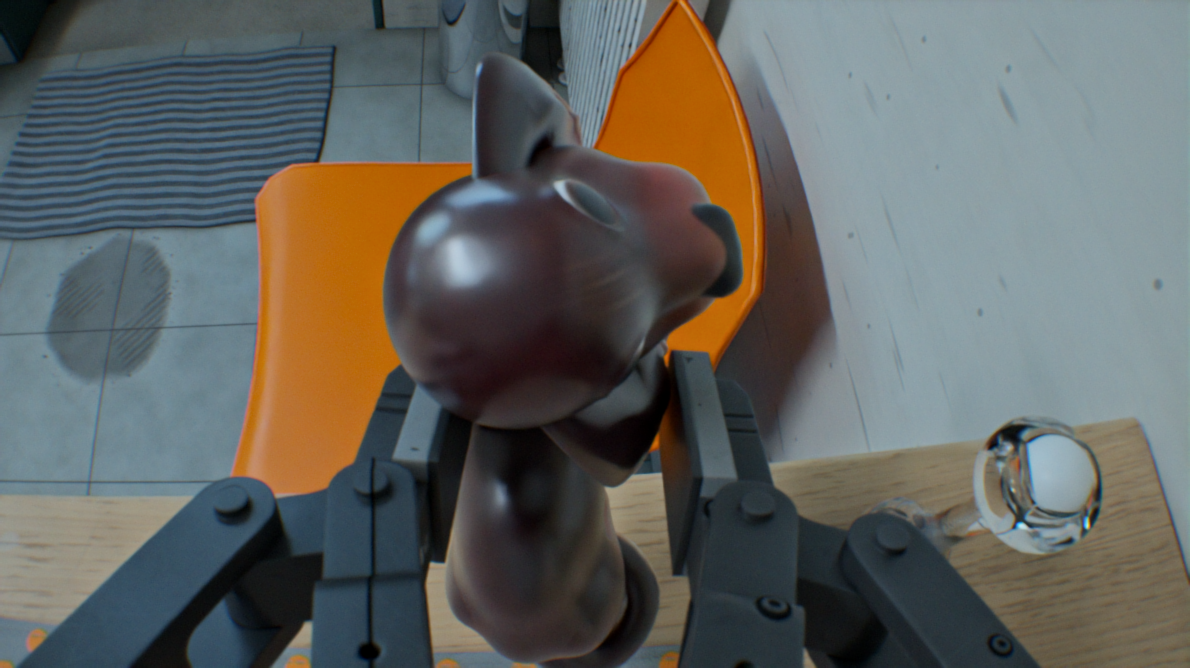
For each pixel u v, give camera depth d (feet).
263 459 2.471
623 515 0.794
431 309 0.314
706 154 2.202
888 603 0.291
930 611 0.284
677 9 2.238
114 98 4.931
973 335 1.426
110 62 5.120
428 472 0.349
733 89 2.058
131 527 0.702
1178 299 0.918
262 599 0.308
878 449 1.813
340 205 2.976
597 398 0.343
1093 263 1.091
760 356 2.587
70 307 4.150
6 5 4.688
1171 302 0.931
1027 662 0.260
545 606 0.499
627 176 0.358
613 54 3.240
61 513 0.692
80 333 4.085
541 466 0.479
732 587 0.291
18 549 0.663
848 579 0.319
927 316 1.588
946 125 1.471
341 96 5.218
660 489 0.813
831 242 2.029
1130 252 1.008
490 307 0.305
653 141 2.554
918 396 1.632
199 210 4.580
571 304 0.304
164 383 4.040
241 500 0.298
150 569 0.264
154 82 5.048
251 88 5.124
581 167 0.352
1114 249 1.042
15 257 4.237
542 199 0.313
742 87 2.624
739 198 1.985
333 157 4.953
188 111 4.959
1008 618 0.791
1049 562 0.830
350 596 0.251
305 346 2.724
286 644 0.327
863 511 0.832
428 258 0.314
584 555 0.509
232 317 4.302
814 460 0.857
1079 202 1.113
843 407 1.995
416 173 3.082
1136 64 0.953
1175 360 0.926
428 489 0.354
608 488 0.806
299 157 4.879
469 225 0.311
